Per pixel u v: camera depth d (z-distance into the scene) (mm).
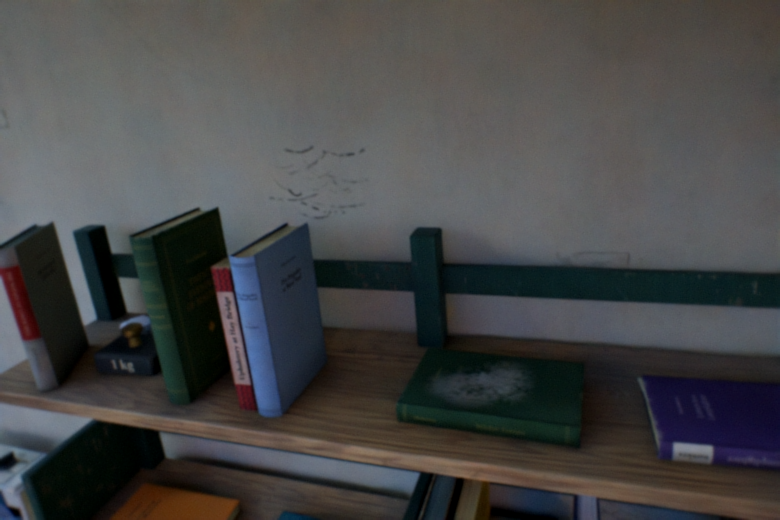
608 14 615
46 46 865
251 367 611
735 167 626
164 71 814
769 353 682
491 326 788
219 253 710
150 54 811
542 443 545
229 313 602
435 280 713
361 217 794
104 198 931
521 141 690
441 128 716
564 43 638
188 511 886
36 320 695
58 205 970
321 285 798
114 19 811
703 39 595
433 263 706
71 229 979
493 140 700
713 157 630
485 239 747
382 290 771
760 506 451
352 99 739
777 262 645
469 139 709
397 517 868
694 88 613
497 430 553
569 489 502
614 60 628
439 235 714
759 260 650
